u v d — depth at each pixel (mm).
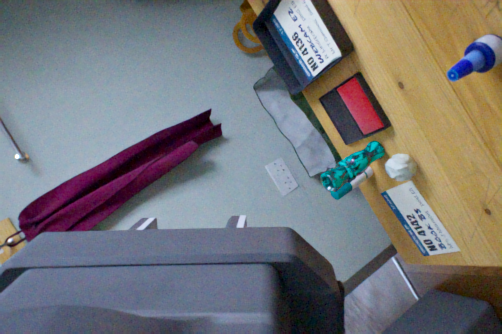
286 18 902
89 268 145
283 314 124
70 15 1822
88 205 1635
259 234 159
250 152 1970
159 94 1883
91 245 156
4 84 1699
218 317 115
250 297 124
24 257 149
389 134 841
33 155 1688
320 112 982
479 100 656
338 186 823
